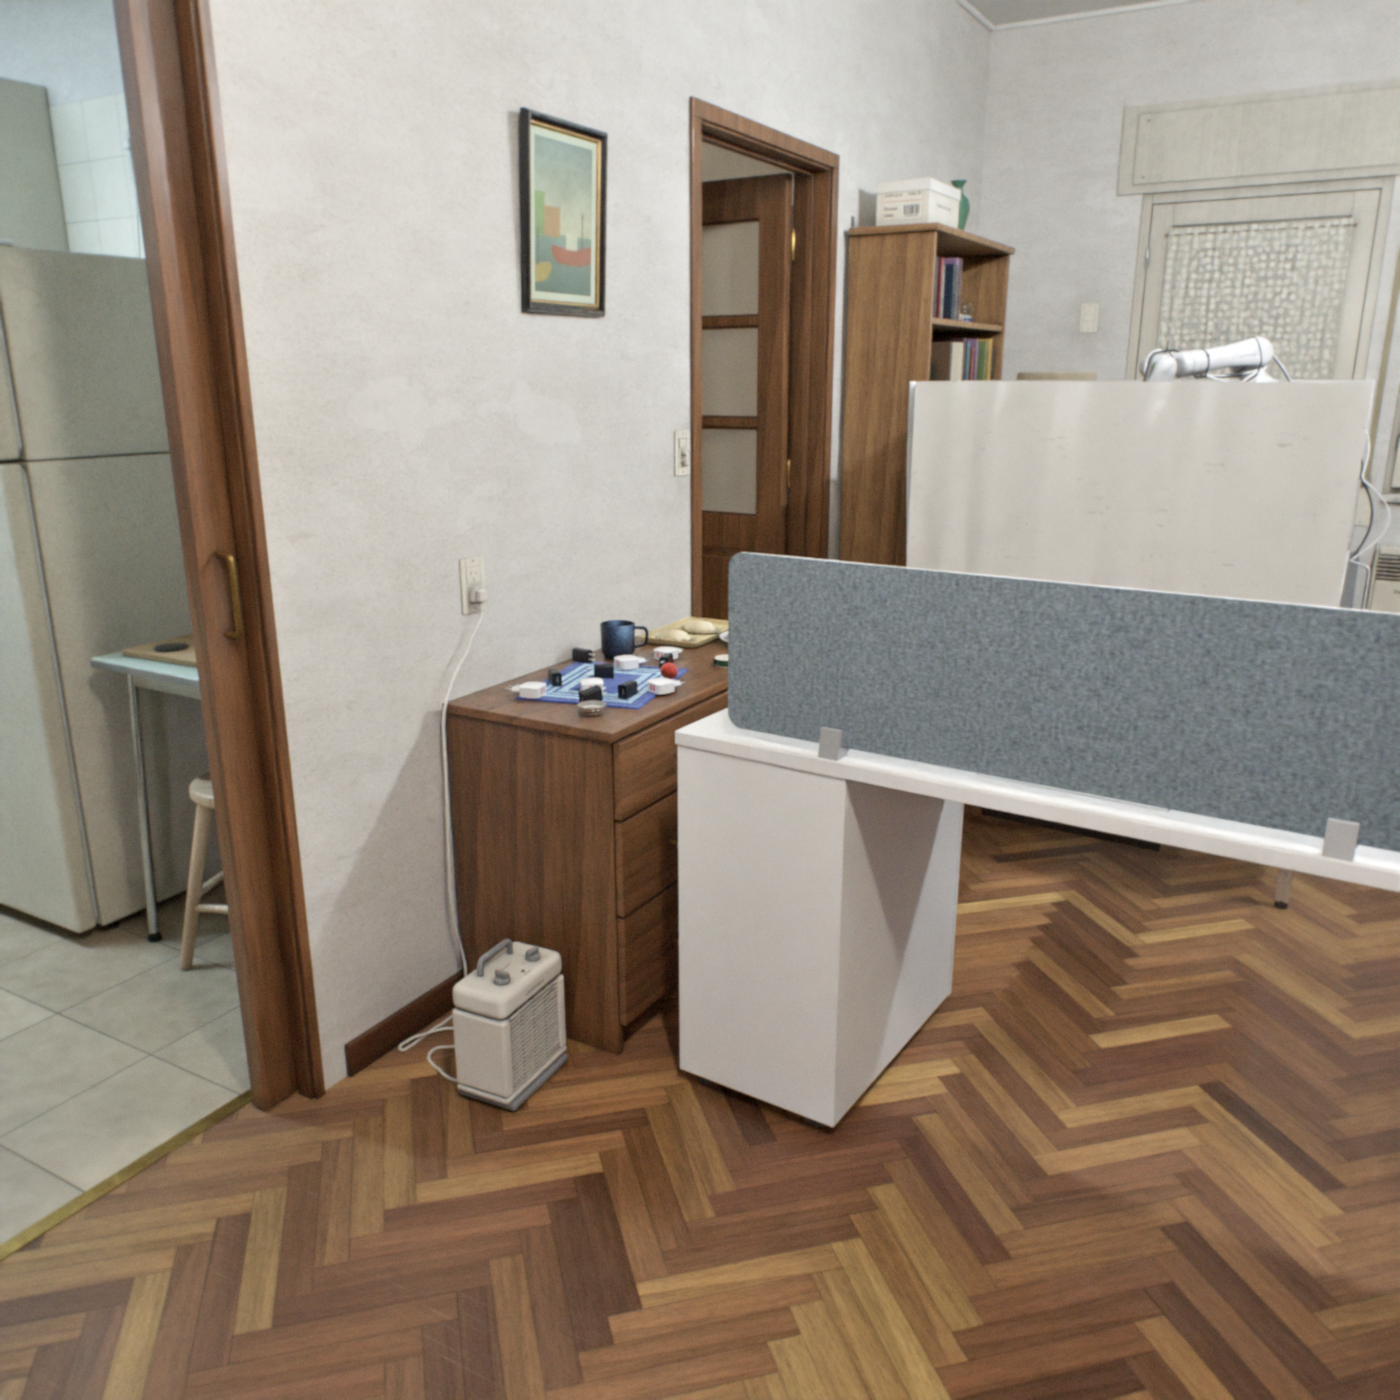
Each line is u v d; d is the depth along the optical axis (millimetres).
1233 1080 2341
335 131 2012
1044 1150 2131
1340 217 4421
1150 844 1766
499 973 2216
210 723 2028
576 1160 2106
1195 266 4687
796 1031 2140
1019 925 3003
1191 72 4532
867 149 3944
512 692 2504
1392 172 4279
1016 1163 2096
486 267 2390
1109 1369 1661
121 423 2785
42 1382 1642
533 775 2357
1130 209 4755
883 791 2102
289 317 1982
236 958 2162
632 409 2926
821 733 1973
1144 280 4798
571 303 2633
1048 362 5061
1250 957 2836
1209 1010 2599
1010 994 2668
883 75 3974
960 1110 2247
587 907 2370
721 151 4952
